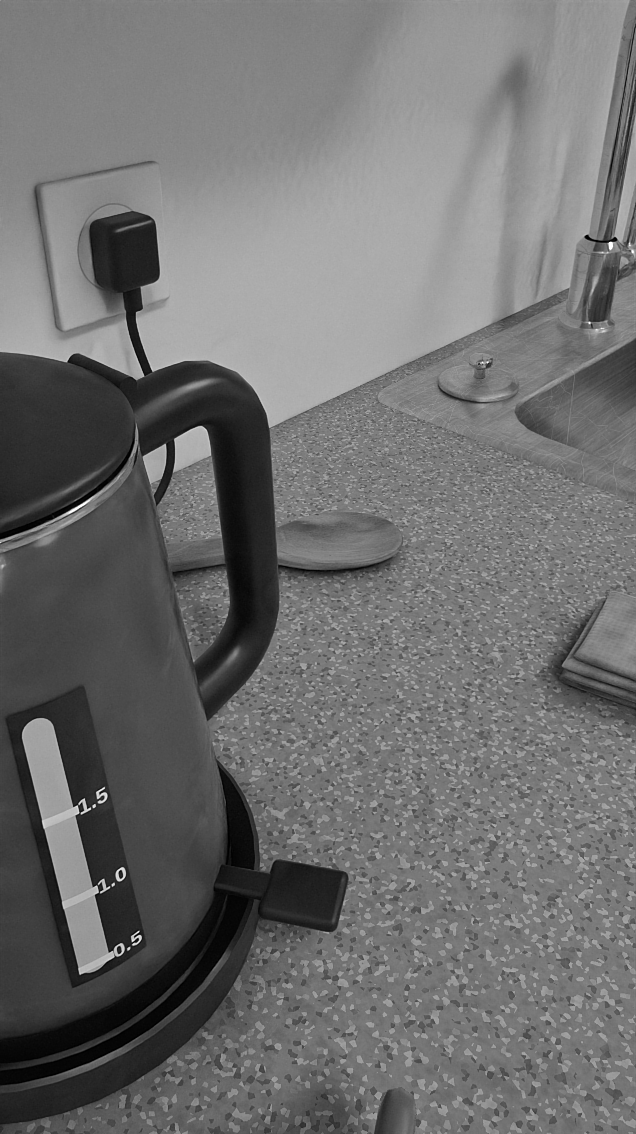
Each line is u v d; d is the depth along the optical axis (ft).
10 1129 1.084
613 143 2.757
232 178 2.096
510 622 1.842
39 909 0.981
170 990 1.172
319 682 1.698
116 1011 1.102
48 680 0.877
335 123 2.260
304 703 1.654
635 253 3.054
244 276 2.236
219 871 1.210
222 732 1.596
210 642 1.786
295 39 2.074
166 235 2.025
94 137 1.812
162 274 2.020
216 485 1.284
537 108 2.844
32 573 0.830
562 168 3.076
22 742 0.885
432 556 2.022
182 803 1.084
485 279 2.997
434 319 2.877
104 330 2.002
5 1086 1.049
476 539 2.076
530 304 3.264
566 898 1.338
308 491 2.236
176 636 1.046
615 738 1.592
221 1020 1.190
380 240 2.548
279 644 1.783
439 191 2.653
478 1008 1.206
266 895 1.181
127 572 0.921
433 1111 1.104
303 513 2.157
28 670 0.861
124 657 0.939
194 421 1.130
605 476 2.278
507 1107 1.108
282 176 2.202
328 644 1.784
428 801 1.479
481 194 2.805
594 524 2.129
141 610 0.952
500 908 1.324
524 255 3.112
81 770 0.935
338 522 2.076
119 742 0.963
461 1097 1.117
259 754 1.556
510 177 2.880
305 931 1.293
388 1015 1.197
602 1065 1.148
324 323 2.512
